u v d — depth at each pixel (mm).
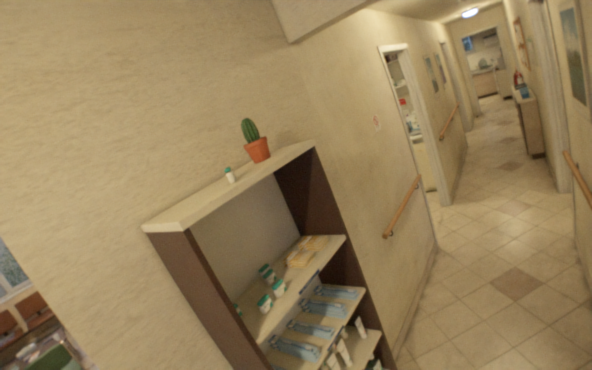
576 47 1200
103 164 751
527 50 3267
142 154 841
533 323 1682
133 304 760
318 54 1661
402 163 2435
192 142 979
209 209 705
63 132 679
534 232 2456
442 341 1897
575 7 1080
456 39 6580
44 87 650
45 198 632
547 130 3002
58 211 652
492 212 3065
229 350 879
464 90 6507
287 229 1263
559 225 2373
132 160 816
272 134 1283
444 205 3655
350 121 1833
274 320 829
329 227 1197
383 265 1934
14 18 607
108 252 732
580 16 1081
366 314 1312
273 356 1051
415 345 1968
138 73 853
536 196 2940
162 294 829
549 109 2539
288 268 1087
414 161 2673
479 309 2000
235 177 864
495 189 3481
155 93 892
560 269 1952
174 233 688
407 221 2360
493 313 1907
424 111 3304
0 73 581
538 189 3041
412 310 2236
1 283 4251
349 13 1281
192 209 707
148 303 793
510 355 1568
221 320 782
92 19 752
